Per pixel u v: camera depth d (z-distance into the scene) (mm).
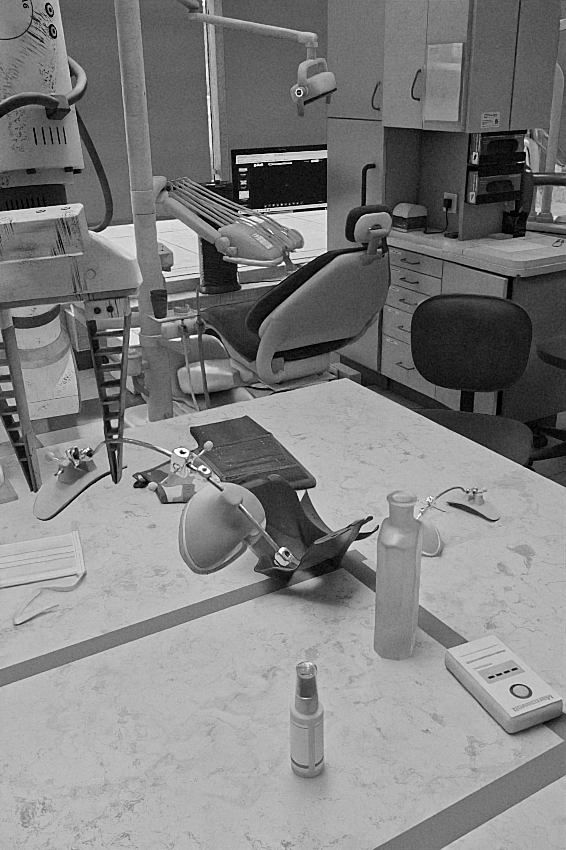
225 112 4659
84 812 706
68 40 4182
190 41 4491
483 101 3202
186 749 769
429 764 747
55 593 1007
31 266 533
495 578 1017
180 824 693
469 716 801
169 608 974
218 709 817
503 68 3198
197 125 4668
